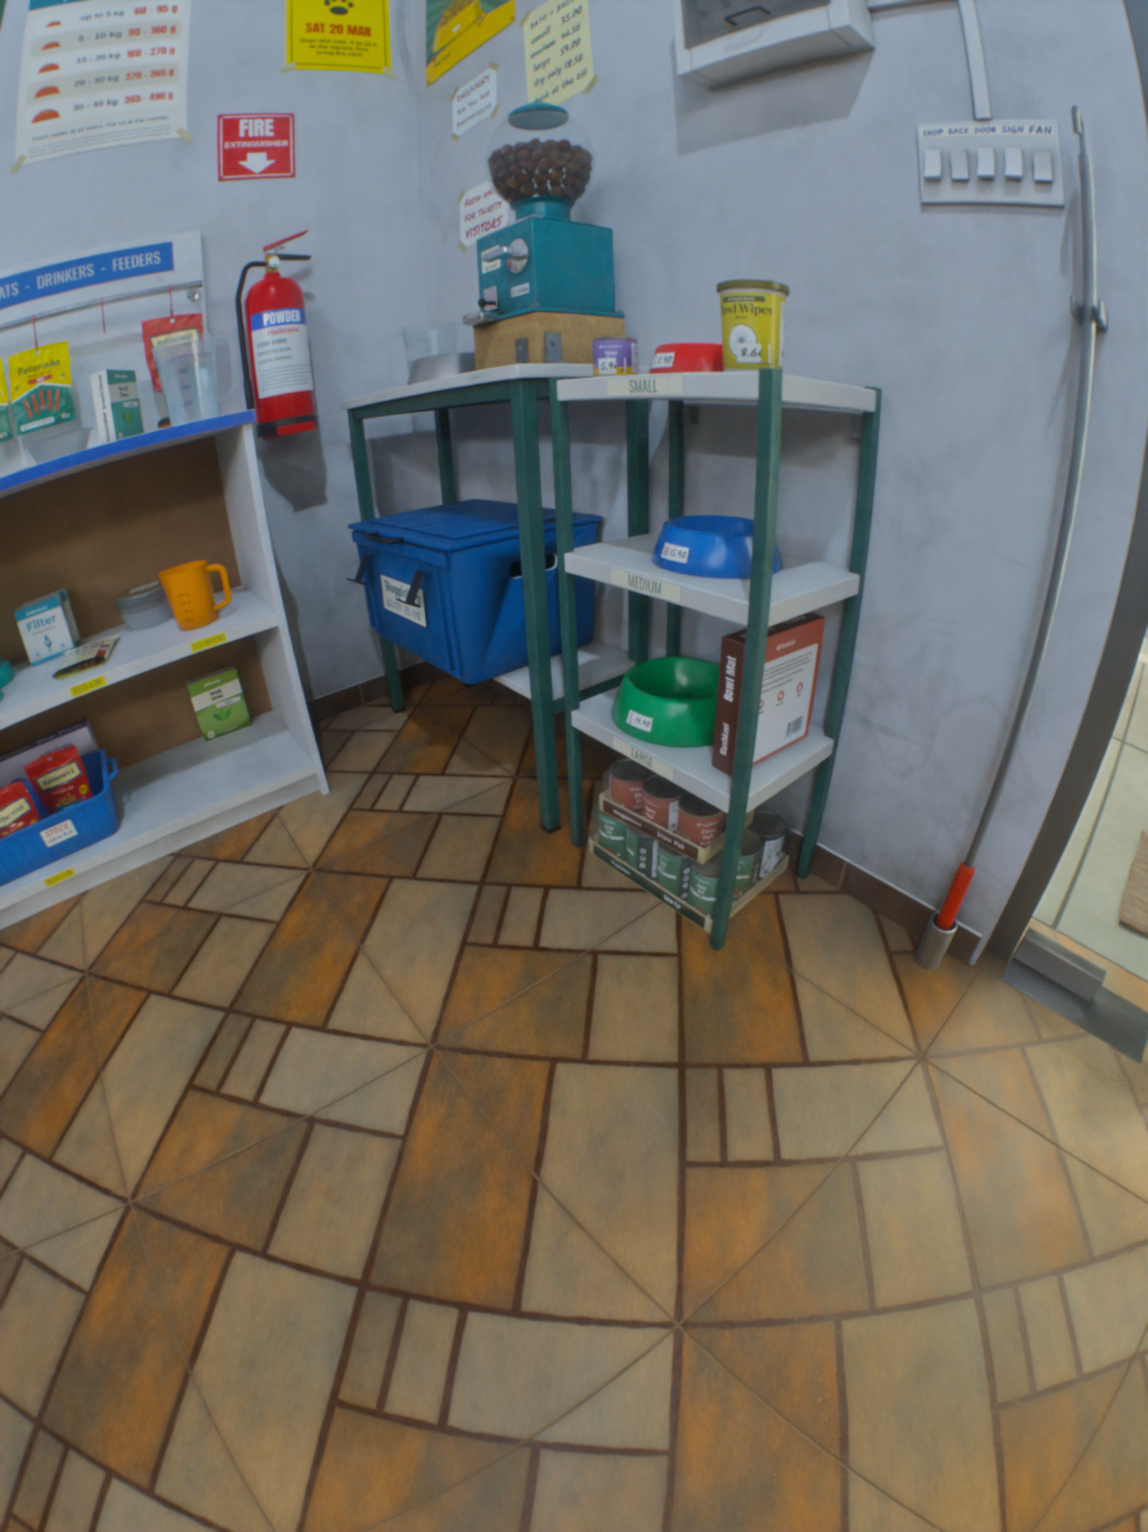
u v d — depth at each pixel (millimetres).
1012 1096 683
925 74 402
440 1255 584
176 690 1421
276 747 1442
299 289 1096
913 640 818
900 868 968
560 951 1003
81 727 1228
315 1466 345
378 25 879
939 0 311
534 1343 494
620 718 1006
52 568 1099
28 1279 442
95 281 874
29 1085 703
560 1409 428
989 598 703
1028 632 674
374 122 1057
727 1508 315
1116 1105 620
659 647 1253
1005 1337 409
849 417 756
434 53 941
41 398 869
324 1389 427
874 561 821
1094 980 762
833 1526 275
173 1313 468
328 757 1564
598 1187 661
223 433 1136
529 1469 368
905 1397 385
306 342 1173
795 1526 284
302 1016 886
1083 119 287
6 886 988
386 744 1608
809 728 991
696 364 685
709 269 805
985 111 378
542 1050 841
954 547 716
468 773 1474
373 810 1358
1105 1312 384
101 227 826
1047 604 601
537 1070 813
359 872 1182
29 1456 235
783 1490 323
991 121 384
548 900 1107
